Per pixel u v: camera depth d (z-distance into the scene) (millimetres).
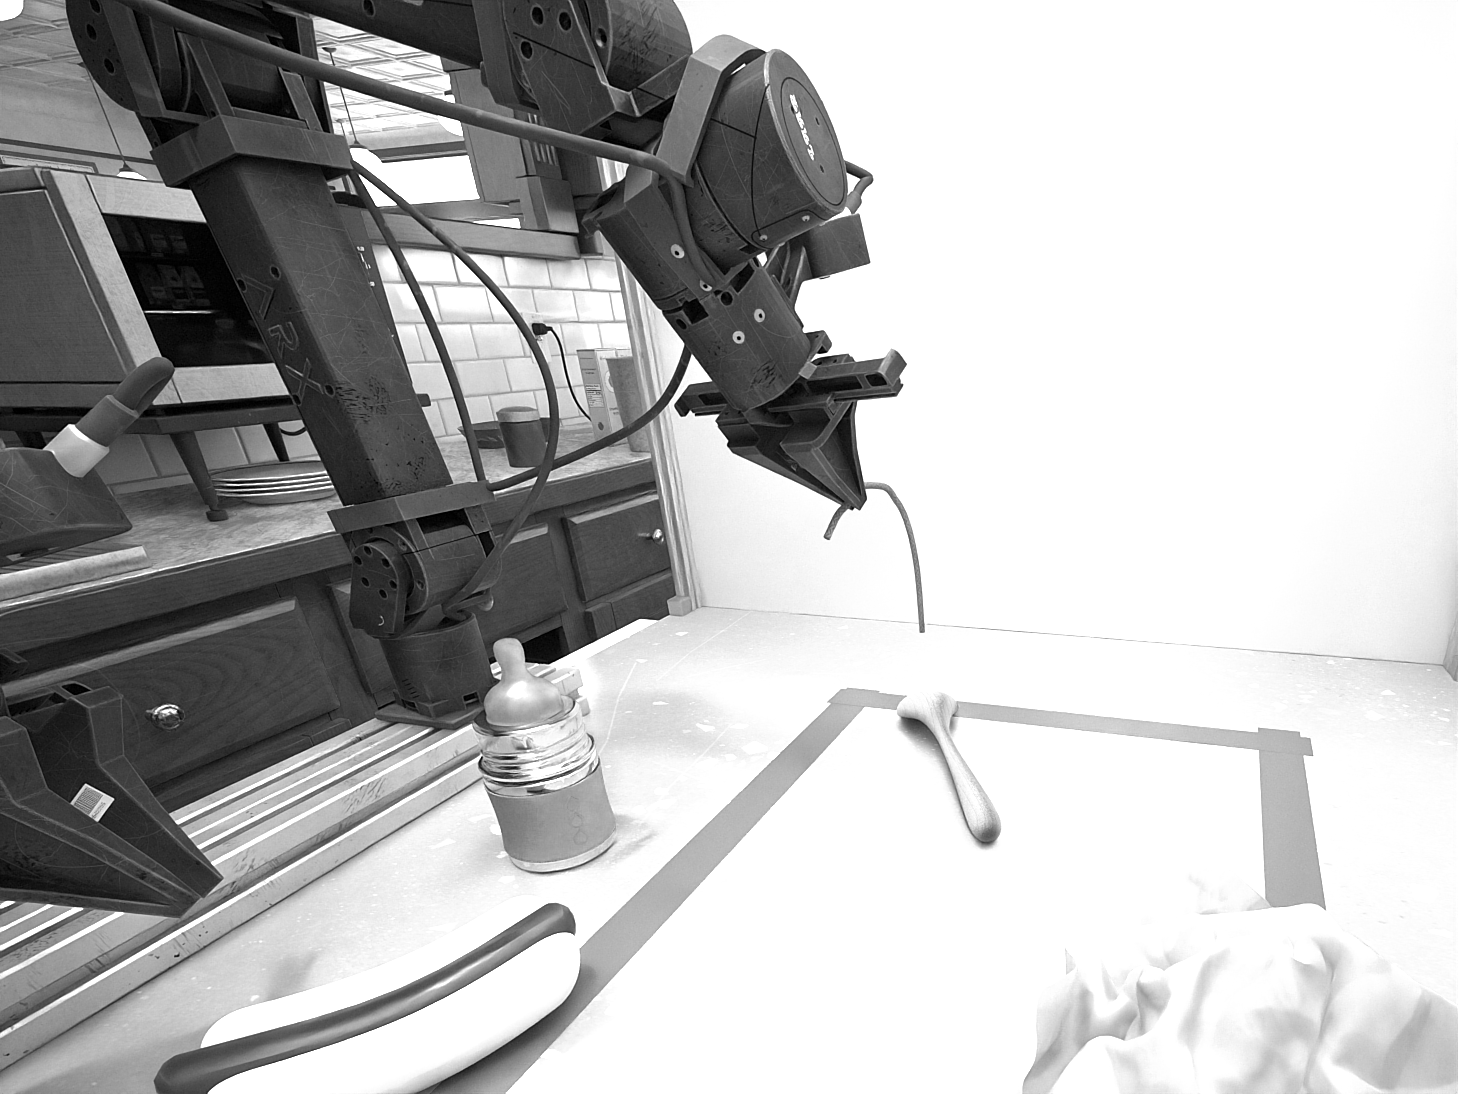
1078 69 631
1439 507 696
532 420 1530
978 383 756
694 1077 353
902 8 645
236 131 426
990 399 759
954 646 820
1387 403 673
